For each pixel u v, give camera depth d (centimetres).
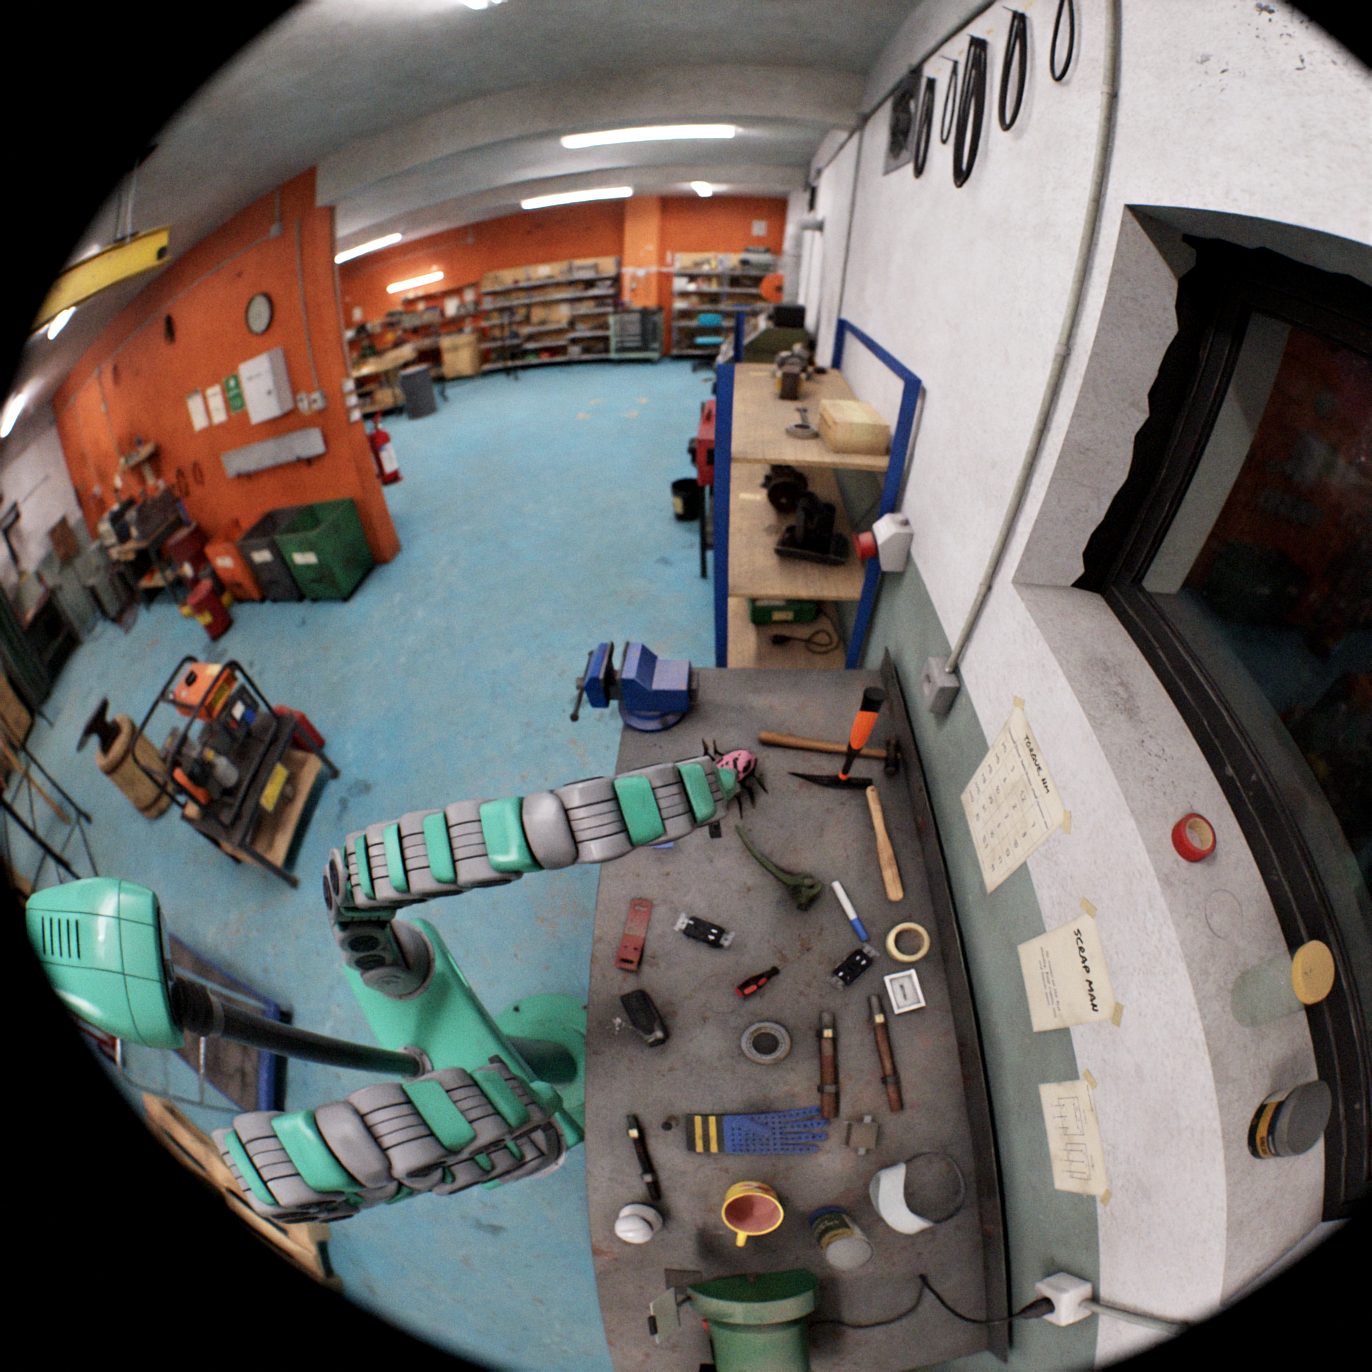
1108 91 26.4
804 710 127.2
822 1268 32.7
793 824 103.5
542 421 518.1
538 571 303.2
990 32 41.2
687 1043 67.2
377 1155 14.1
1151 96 22.1
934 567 109.4
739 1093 60.9
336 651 232.4
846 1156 52.1
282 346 173.4
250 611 246.3
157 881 91.0
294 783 153.2
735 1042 68.4
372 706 209.1
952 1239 36.2
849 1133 54.4
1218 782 48.6
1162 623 62.3
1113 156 33.6
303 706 199.2
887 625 145.1
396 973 58.2
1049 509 67.3
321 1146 11.0
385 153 114.5
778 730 121.9
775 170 370.5
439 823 45.6
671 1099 58.6
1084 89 31.0
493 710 220.0
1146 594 66.6
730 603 206.0
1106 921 45.9
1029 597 73.9
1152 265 41.2
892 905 90.8
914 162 91.6
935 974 79.8
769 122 156.3
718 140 266.7
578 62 99.9
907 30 74.7
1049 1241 25.5
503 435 485.4
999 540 76.3
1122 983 40.0
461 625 260.5
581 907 158.7
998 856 74.1
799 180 380.1
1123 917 43.3
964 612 93.9
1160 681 61.8
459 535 330.3
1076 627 69.5
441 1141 19.7
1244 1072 21.4
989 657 83.4
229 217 87.6
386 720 204.7
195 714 93.6
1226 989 29.2
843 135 186.1
